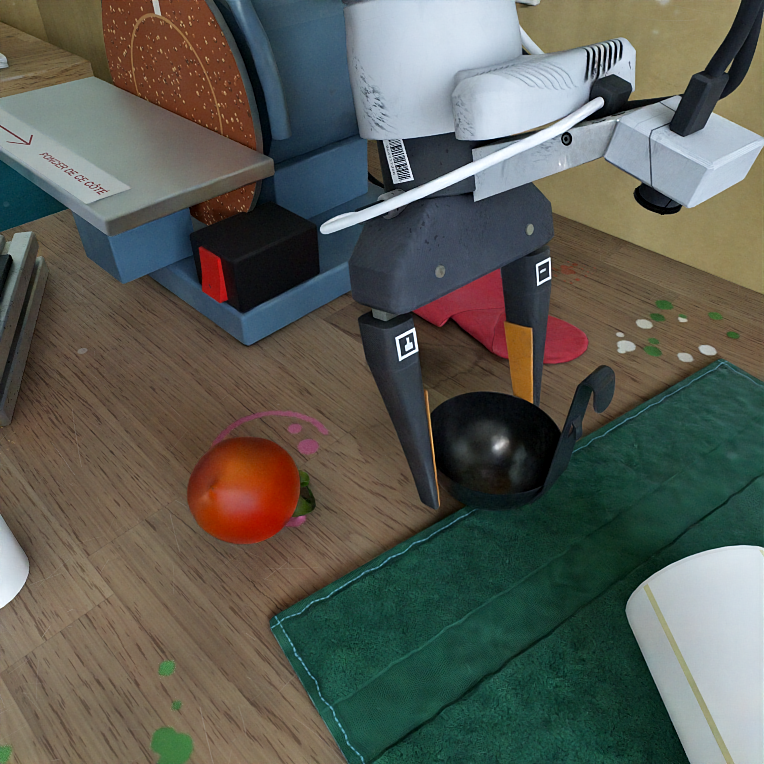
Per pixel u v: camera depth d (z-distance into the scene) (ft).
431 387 1.527
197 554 1.184
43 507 1.261
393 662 1.023
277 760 0.930
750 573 0.873
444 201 0.930
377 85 0.860
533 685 0.996
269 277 1.577
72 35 4.088
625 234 2.057
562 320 1.721
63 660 1.036
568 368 1.582
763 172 1.695
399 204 0.784
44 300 1.784
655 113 0.704
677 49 1.699
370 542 1.206
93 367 1.574
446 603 1.098
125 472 1.328
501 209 1.005
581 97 0.779
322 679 1.002
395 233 0.940
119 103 1.683
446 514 1.254
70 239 2.033
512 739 0.939
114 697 0.994
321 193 1.923
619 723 0.956
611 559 1.164
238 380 1.542
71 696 0.995
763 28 1.547
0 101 1.689
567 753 0.926
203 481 1.035
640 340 1.667
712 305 1.786
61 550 1.189
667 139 0.666
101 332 1.678
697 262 1.935
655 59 1.748
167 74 1.601
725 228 1.831
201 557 1.179
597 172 2.023
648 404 1.467
